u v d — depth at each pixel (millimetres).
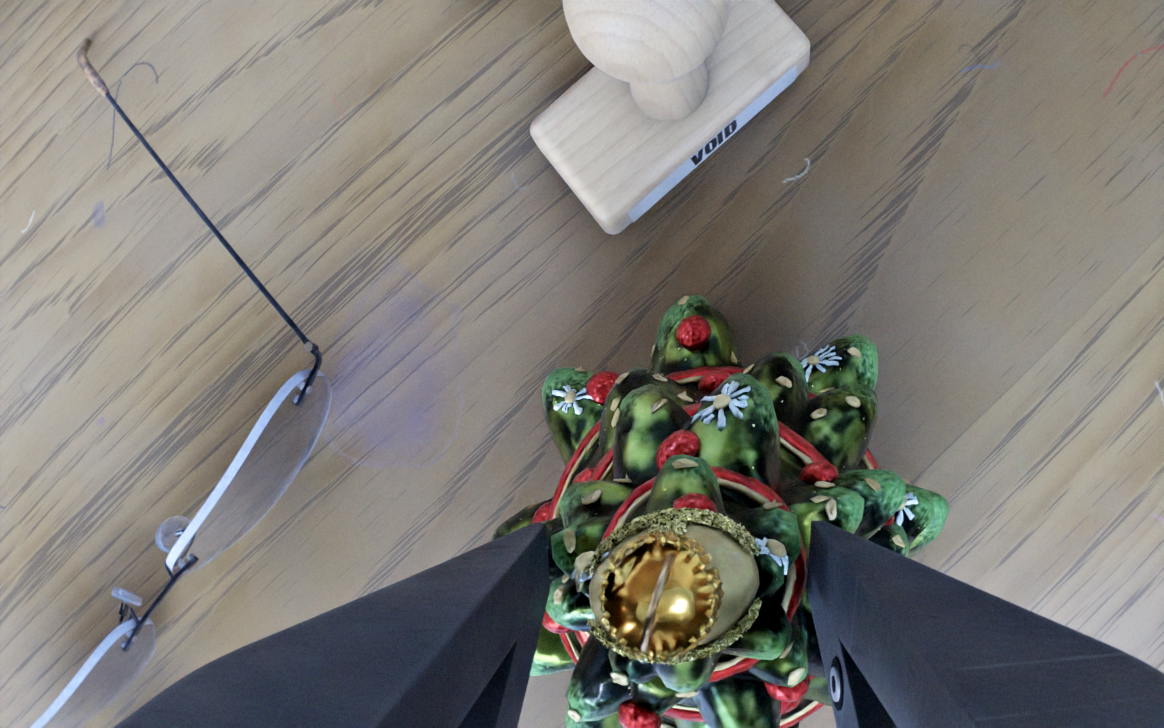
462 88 270
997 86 250
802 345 250
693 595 96
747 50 243
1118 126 244
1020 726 77
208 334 273
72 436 277
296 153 275
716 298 255
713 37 197
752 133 258
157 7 289
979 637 96
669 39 191
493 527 256
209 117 281
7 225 289
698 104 242
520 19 270
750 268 254
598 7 190
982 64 251
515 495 256
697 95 238
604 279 259
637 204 245
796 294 252
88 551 272
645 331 256
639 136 244
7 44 297
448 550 257
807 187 254
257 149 277
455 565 123
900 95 253
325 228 271
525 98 267
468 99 270
